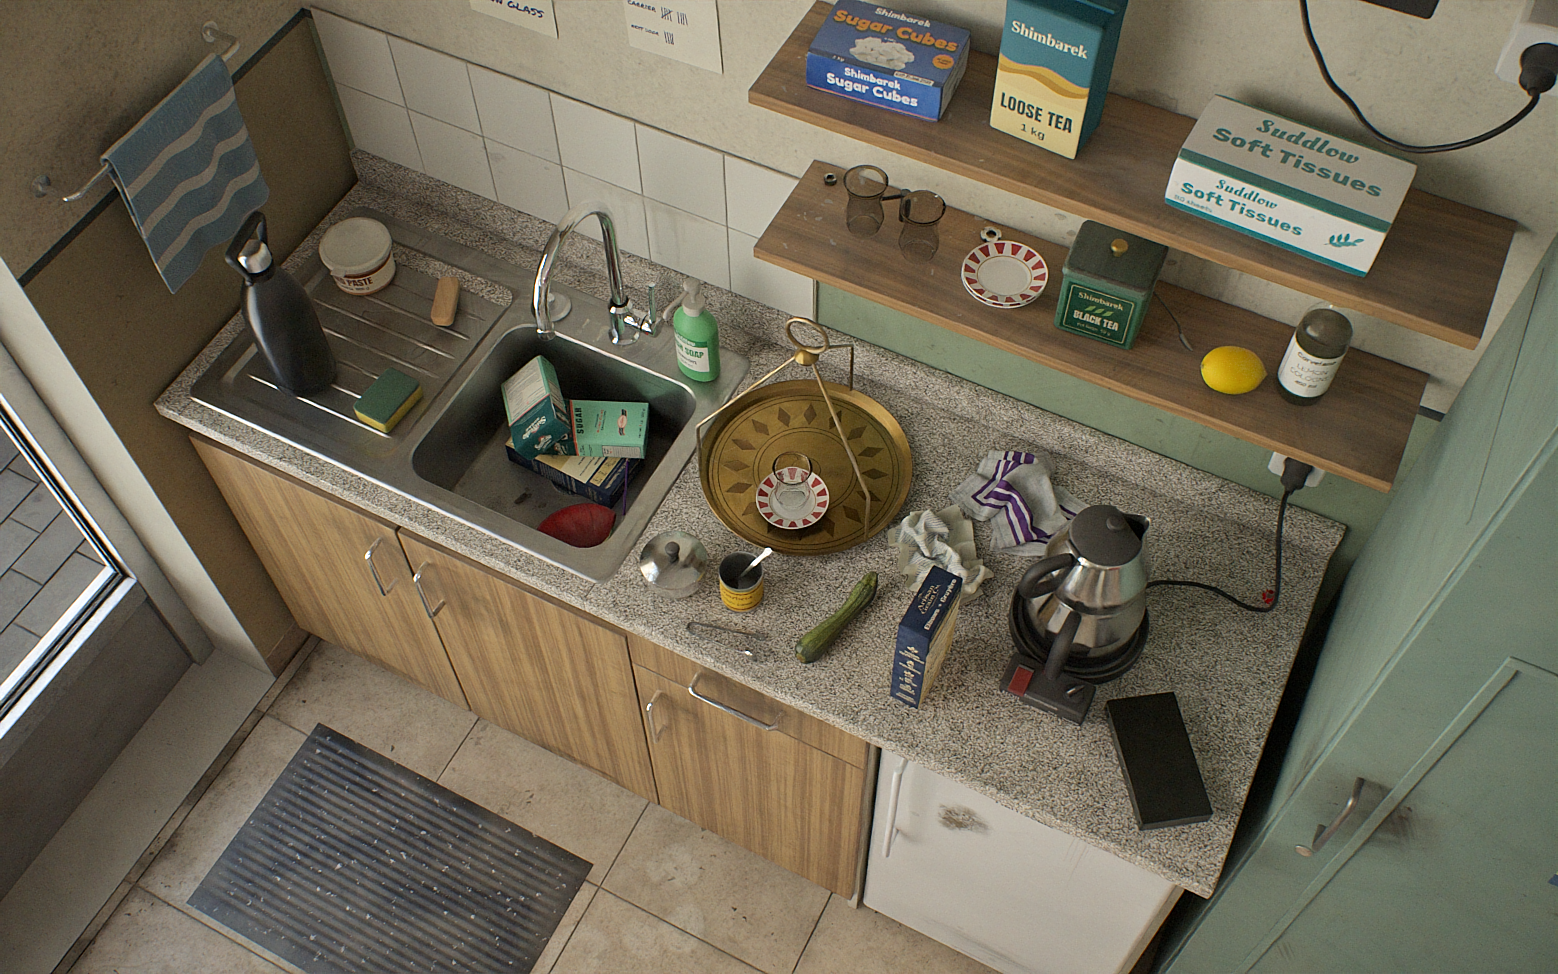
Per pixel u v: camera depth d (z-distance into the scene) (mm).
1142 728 1998
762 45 1951
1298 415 1804
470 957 2738
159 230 2155
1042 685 2028
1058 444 2270
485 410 2469
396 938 2762
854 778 2235
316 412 2363
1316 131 1595
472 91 2314
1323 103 1619
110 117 2089
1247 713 2039
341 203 2618
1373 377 1835
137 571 2781
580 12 2069
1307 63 1590
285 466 2308
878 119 1720
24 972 2739
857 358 2346
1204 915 2240
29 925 2789
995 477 2262
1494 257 1584
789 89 1751
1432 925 1902
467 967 2728
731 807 2609
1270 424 1797
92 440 2437
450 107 2370
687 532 2219
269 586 2916
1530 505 1261
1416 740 1605
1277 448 1790
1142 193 1646
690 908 2787
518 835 2868
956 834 2265
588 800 2912
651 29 2023
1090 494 2246
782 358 2404
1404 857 1805
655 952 2742
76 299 2161
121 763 2971
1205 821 1948
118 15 2033
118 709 2921
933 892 2510
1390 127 1602
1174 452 2186
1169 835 1943
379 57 2358
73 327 2176
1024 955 2535
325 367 2342
